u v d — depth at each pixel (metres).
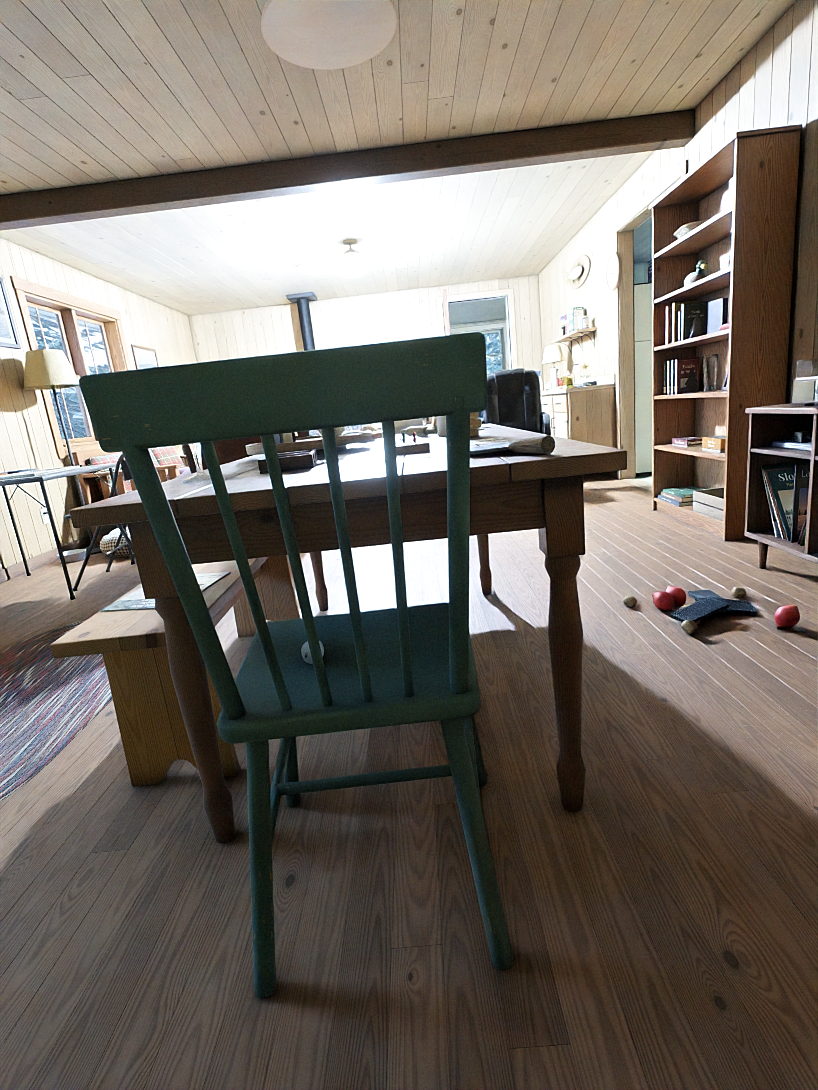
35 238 4.175
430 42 2.432
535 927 0.912
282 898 1.020
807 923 0.869
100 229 4.139
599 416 5.073
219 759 1.144
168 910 1.022
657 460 3.672
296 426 0.615
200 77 2.492
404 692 0.794
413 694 0.797
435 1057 0.745
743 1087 0.678
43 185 3.352
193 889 1.063
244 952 0.924
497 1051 0.744
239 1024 0.813
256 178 3.381
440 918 0.946
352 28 1.591
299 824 1.203
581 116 3.234
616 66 2.767
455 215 4.697
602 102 3.101
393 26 1.602
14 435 4.025
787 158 2.473
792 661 1.645
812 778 1.171
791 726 1.348
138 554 1.004
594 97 3.039
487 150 3.342
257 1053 0.773
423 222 4.785
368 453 1.434
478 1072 0.723
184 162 3.258
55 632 2.610
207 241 4.661
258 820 0.824
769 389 2.714
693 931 0.876
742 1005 0.766
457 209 4.557
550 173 4.024
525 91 2.902
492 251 5.971
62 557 3.099
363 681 0.777
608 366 5.151
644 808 1.140
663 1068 0.706
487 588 2.479
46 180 3.291
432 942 0.905
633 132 3.317
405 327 7.537
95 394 0.590
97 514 0.910
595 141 3.329
